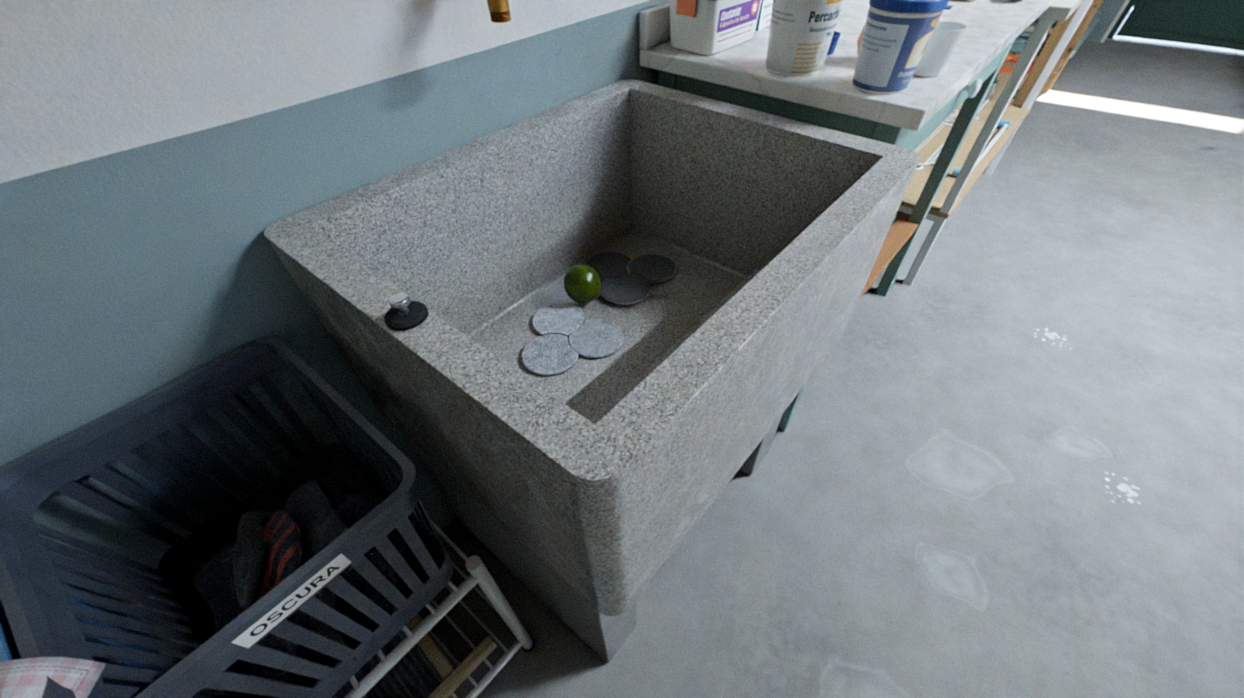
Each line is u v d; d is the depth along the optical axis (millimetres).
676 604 1089
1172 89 3084
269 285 649
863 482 1286
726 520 1222
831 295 669
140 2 460
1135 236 2026
